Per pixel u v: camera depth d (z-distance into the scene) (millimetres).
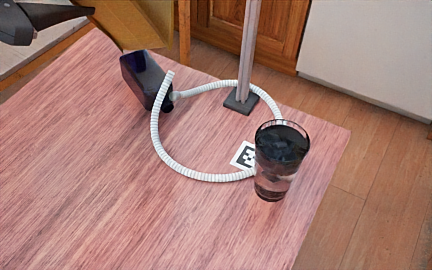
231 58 2239
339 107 2062
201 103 973
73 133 908
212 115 953
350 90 1978
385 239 1666
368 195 1777
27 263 743
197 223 795
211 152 892
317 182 859
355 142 1939
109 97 972
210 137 915
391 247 1648
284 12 1874
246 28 817
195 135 917
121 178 847
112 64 1035
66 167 857
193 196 828
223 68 2192
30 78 2093
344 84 1970
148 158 877
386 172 1849
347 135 933
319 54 1925
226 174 845
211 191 836
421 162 1888
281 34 1958
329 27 1813
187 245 769
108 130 916
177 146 898
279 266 753
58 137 900
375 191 1790
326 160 892
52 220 790
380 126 2000
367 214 1725
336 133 935
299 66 2021
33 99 959
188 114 952
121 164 866
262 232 789
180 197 826
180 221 796
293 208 822
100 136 906
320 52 1915
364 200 1763
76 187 831
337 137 929
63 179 841
